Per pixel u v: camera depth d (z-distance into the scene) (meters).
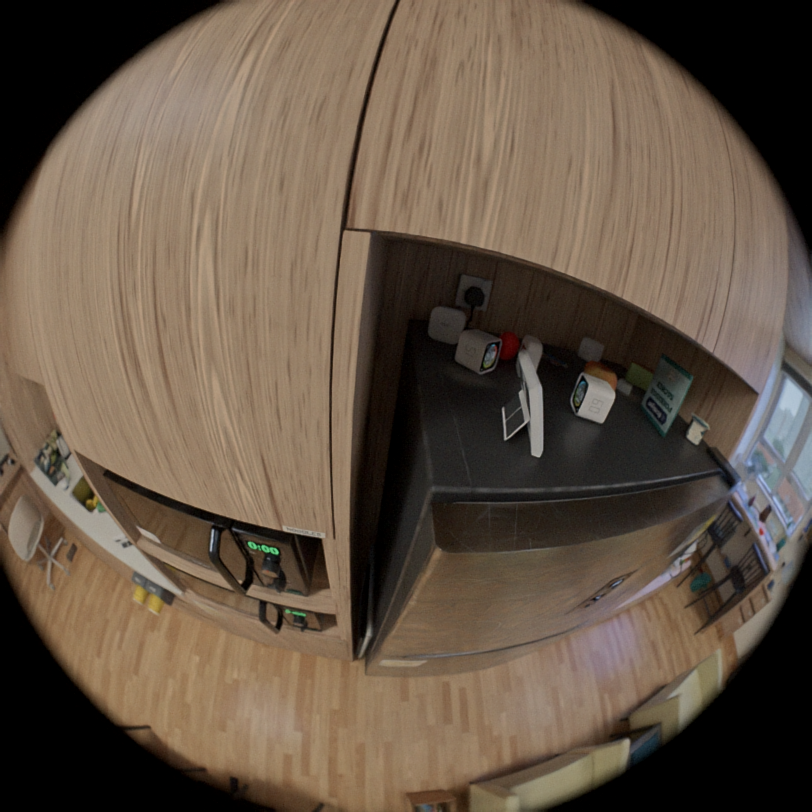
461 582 0.223
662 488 0.263
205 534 0.399
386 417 0.927
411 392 0.477
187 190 0.130
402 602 0.291
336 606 0.488
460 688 1.018
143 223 0.134
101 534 0.632
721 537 1.097
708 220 0.116
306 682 0.954
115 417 0.237
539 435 0.286
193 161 0.117
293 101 0.105
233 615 0.688
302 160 0.134
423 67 0.093
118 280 0.155
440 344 0.579
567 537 0.206
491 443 0.315
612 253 0.162
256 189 0.141
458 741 0.652
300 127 0.119
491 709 0.852
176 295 0.174
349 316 0.195
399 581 0.356
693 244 0.138
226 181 0.133
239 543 0.402
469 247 0.211
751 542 0.755
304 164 0.135
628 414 0.444
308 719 0.720
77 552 0.844
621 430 0.384
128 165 0.094
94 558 0.938
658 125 0.076
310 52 0.076
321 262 0.173
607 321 0.753
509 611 0.291
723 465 0.295
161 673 0.564
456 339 0.579
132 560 0.637
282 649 1.114
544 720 0.684
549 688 0.916
